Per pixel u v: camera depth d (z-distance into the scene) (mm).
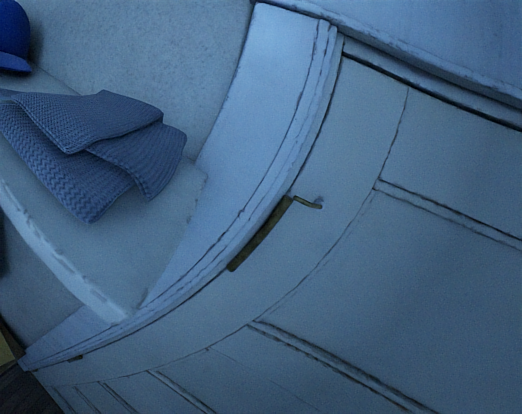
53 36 415
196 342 108
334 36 129
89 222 86
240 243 153
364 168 87
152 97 269
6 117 146
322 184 119
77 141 134
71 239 77
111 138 161
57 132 137
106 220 97
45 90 292
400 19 69
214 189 181
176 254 180
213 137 196
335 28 129
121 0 327
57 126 144
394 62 80
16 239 401
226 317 111
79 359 174
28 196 96
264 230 135
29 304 336
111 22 332
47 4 449
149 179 115
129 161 122
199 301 147
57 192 98
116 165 131
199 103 230
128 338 168
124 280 58
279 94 162
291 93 154
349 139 111
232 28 220
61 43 396
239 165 172
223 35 225
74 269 60
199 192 150
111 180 113
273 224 130
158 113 213
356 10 111
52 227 81
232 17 221
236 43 214
